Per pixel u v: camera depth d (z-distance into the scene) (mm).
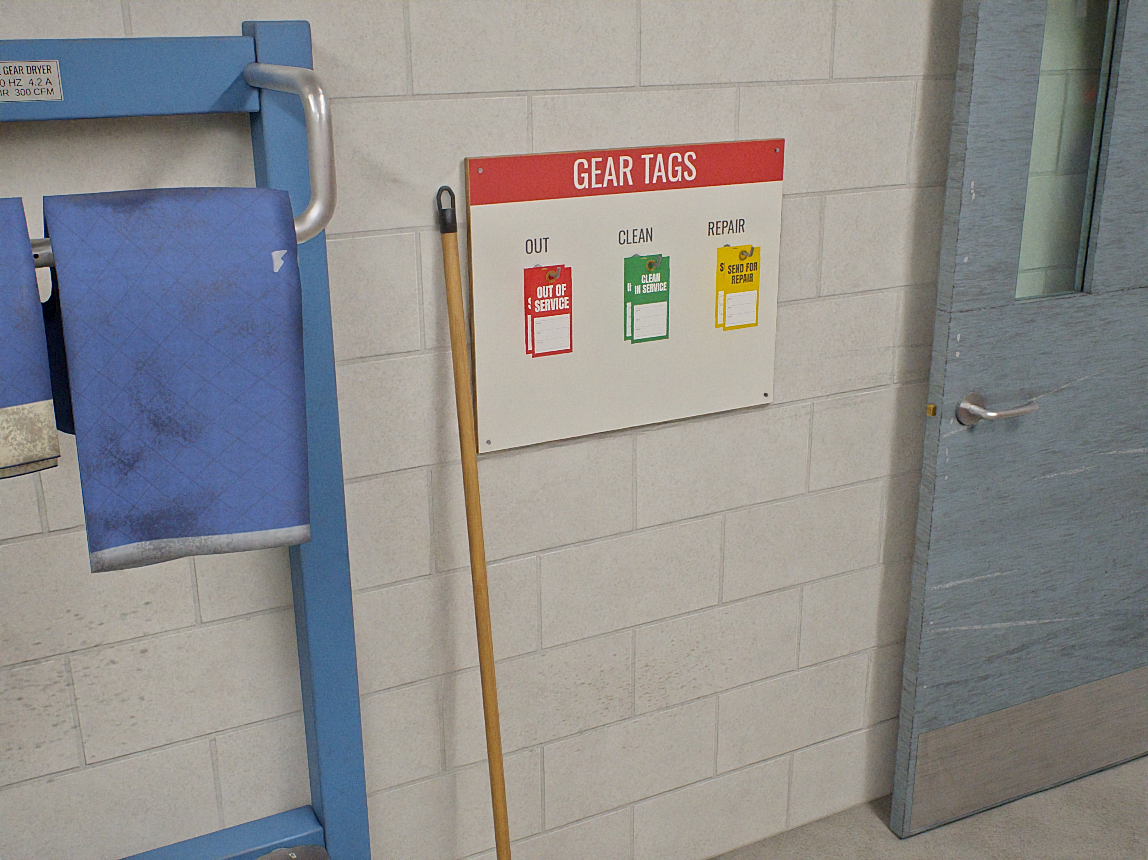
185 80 1657
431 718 2253
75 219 1341
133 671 1967
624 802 2528
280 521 1498
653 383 2242
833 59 2242
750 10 2135
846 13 2227
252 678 2065
